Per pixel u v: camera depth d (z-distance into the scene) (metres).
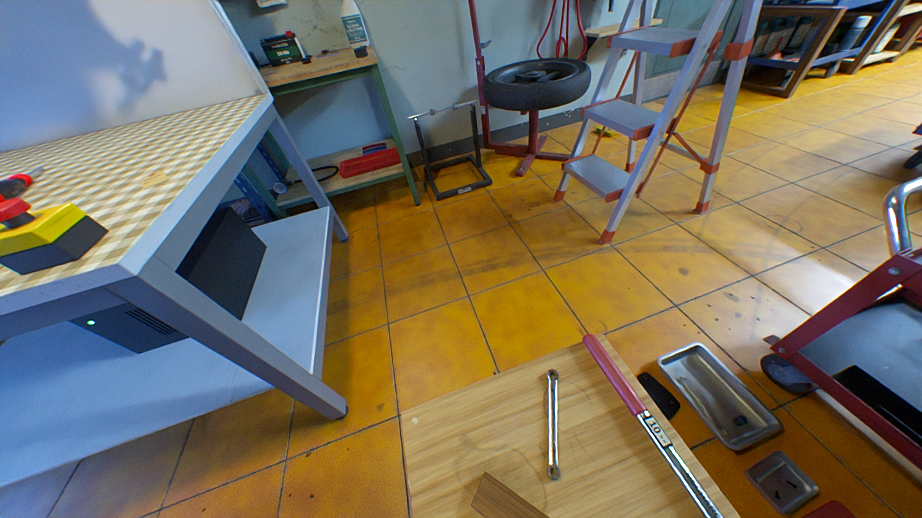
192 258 0.813
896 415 0.564
